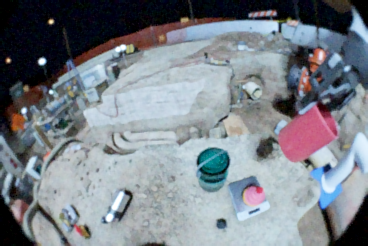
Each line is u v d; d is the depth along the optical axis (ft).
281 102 7.086
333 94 0.211
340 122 2.598
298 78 3.068
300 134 0.394
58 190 0.916
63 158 1.340
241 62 6.532
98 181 1.159
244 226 0.650
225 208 0.860
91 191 1.048
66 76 16.916
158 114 4.258
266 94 7.308
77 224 0.592
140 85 3.968
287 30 8.357
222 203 0.913
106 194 1.037
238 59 6.456
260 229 0.564
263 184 0.952
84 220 0.682
